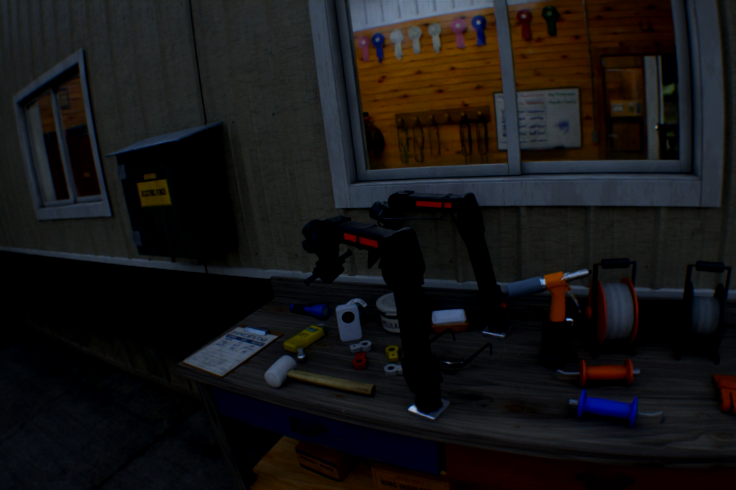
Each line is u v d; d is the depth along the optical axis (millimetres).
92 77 2106
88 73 2141
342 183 1601
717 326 952
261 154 1753
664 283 1220
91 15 1998
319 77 1504
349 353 1362
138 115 2031
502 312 1330
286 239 1829
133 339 2752
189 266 2157
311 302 1799
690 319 964
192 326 2339
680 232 1154
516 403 1009
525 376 1111
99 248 2602
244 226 1915
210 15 1650
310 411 1136
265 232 1874
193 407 2486
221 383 1284
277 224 1829
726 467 670
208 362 1374
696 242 1138
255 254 1942
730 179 1025
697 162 1080
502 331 1333
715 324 955
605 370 987
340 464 1549
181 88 1842
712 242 1113
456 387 1115
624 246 1250
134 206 1881
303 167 1679
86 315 3036
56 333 3550
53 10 2143
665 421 823
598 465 843
